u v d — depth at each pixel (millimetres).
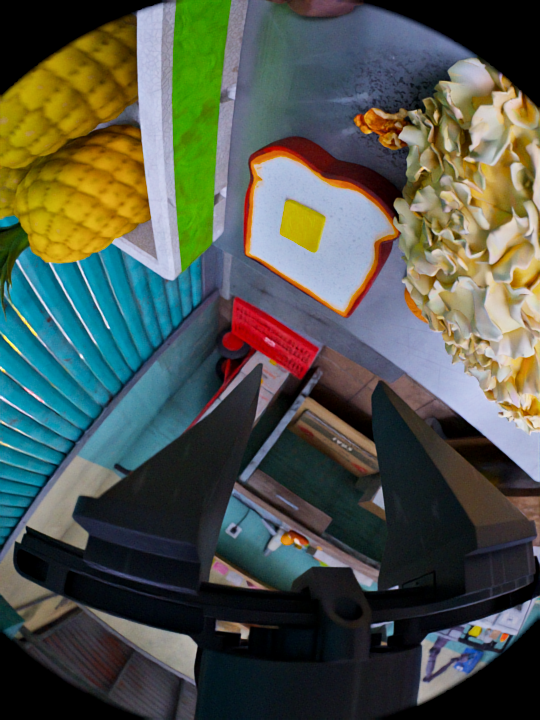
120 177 209
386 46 105
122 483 65
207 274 1600
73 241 213
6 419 849
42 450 1140
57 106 114
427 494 85
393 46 103
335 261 236
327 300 274
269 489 1660
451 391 293
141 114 151
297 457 2414
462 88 70
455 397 295
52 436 1169
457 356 149
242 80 171
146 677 3407
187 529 59
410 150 108
